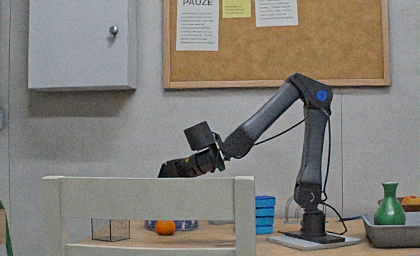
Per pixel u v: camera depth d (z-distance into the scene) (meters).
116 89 2.192
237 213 1.107
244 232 1.108
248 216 1.105
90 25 2.070
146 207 1.120
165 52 2.179
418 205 1.819
